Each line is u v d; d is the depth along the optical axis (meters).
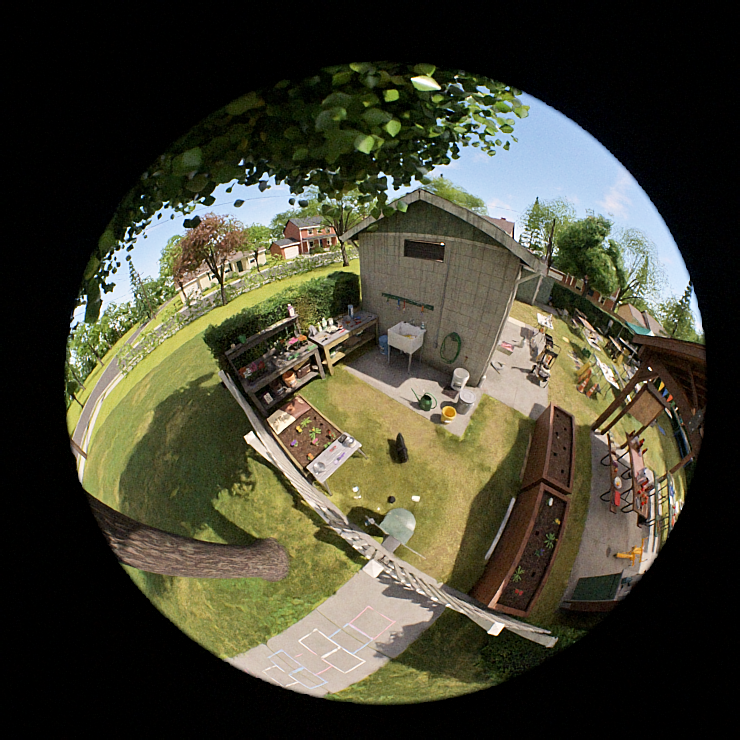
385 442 2.803
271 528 1.742
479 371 3.381
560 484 1.553
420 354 4.081
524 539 1.202
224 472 2.198
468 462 2.529
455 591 1.223
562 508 1.357
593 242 4.707
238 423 2.915
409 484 2.353
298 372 3.397
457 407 3.167
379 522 1.975
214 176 0.181
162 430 2.486
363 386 3.707
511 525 1.646
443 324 3.342
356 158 0.528
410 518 1.460
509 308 2.416
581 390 3.497
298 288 3.121
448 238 2.302
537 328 6.150
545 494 1.558
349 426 3.040
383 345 4.250
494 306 2.513
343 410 3.231
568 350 5.068
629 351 5.788
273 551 1.408
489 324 2.746
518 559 1.055
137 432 2.153
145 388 3.486
